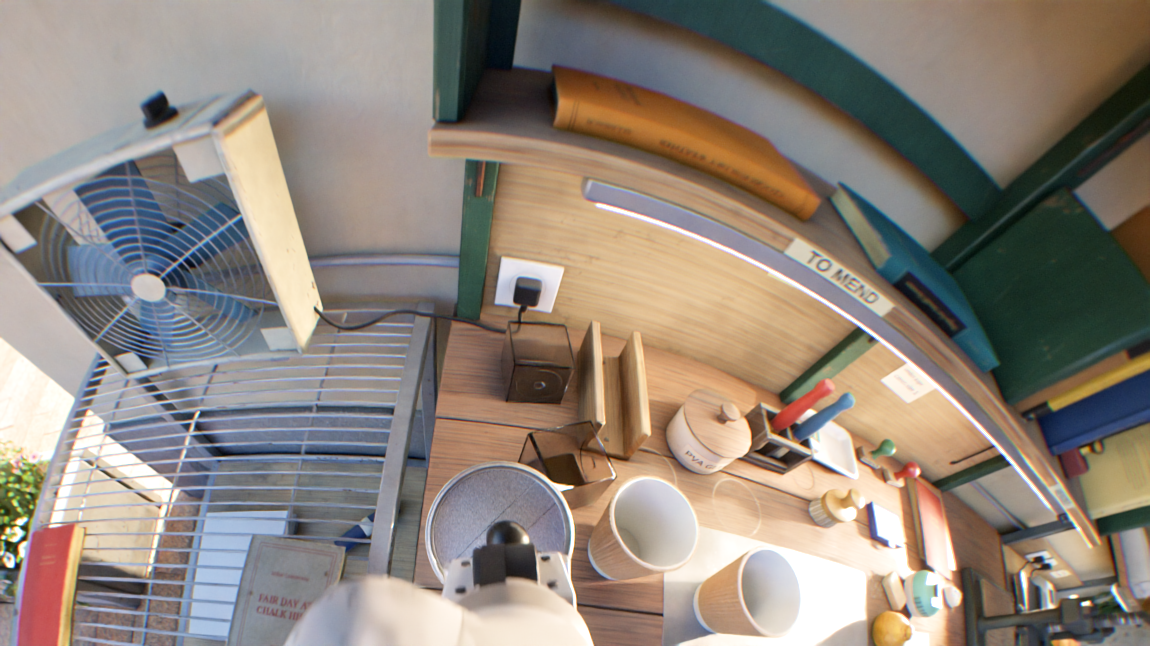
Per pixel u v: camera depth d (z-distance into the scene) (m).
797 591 0.385
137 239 0.223
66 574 0.401
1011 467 0.412
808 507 0.520
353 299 0.511
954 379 0.170
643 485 0.389
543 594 0.168
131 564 0.434
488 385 0.488
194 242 0.255
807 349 0.412
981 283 0.134
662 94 0.120
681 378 0.516
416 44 0.128
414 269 0.455
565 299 0.453
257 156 0.181
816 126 0.125
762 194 0.133
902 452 0.532
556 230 0.338
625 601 0.480
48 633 0.392
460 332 0.492
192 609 0.884
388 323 0.486
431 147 0.130
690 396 0.437
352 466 0.991
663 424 0.505
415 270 0.457
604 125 0.117
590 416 0.440
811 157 0.159
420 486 1.001
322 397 0.785
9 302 0.282
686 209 0.153
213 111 0.119
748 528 0.504
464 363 0.488
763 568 0.417
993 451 0.376
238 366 0.651
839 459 0.535
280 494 0.971
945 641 0.542
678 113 0.116
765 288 0.339
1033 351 0.112
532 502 0.330
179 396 0.717
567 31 0.110
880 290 0.142
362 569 0.975
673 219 0.163
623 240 0.335
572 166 0.138
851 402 0.336
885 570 0.531
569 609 0.170
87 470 0.435
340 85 0.162
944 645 0.541
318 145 0.234
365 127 0.219
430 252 0.423
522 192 0.289
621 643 0.475
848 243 0.146
